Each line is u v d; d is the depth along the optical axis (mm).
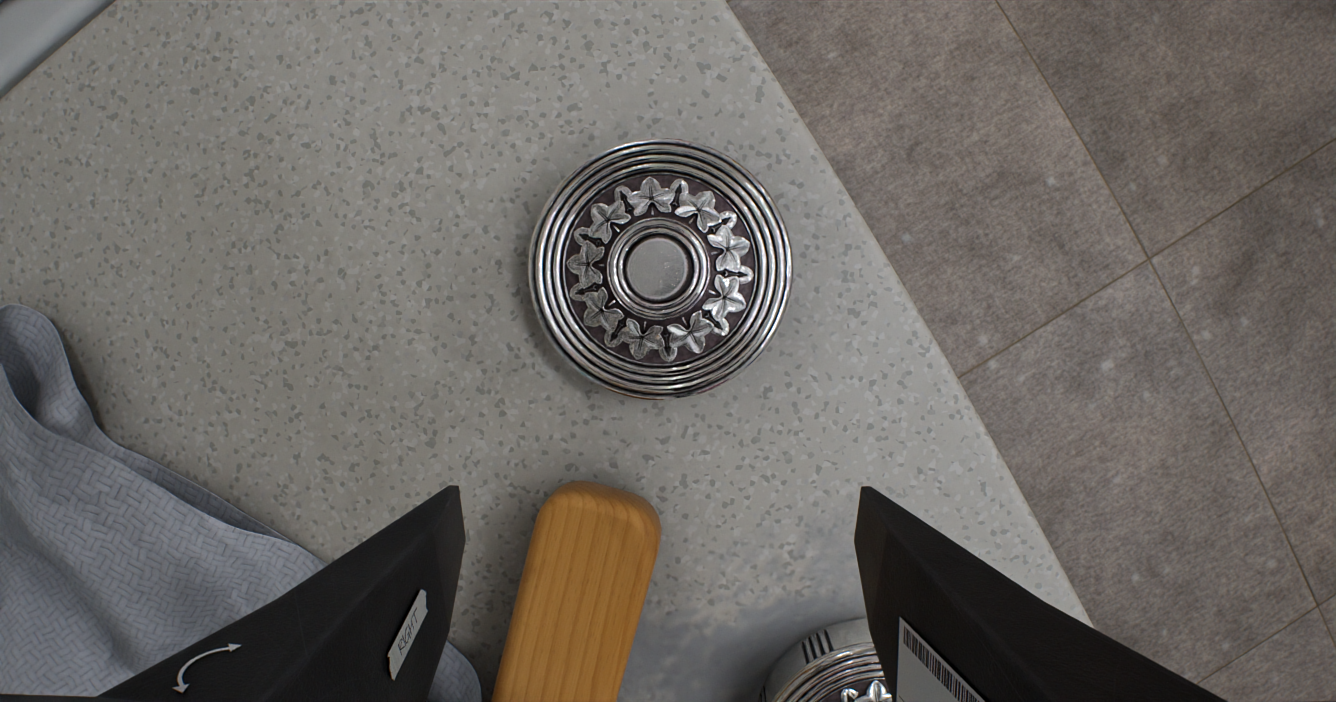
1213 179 1088
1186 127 1086
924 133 1115
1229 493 1118
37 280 275
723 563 264
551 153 258
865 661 234
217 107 265
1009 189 1112
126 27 265
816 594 262
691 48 253
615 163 231
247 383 271
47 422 253
